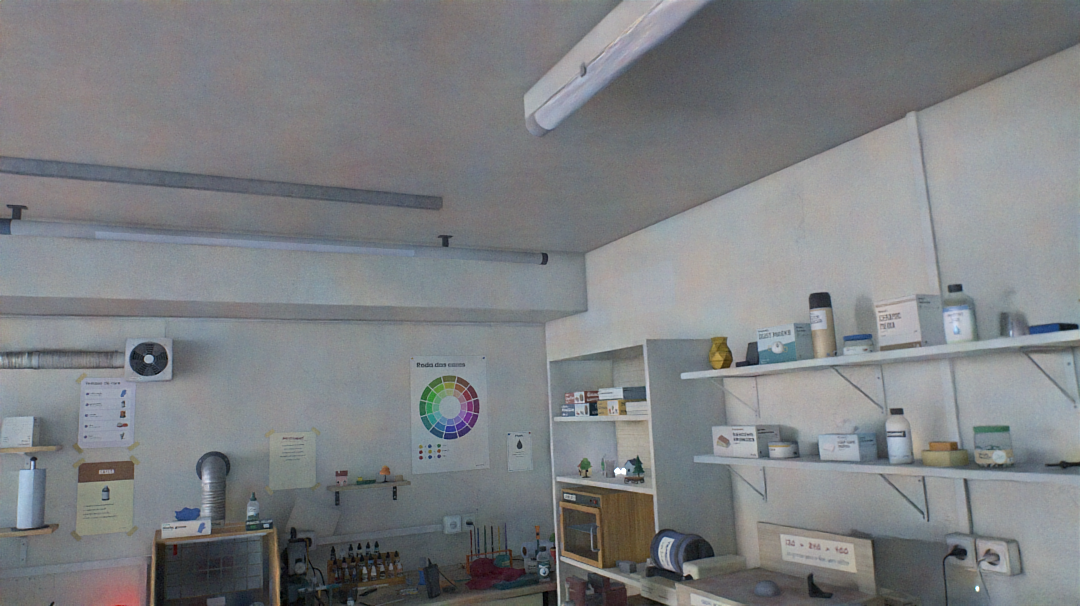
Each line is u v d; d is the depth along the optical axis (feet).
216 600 8.712
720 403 8.682
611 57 4.672
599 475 10.128
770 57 5.374
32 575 9.148
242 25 4.603
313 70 5.259
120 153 6.649
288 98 5.698
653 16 4.239
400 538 11.384
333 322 11.469
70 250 8.599
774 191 8.107
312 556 10.749
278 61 5.098
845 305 7.176
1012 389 5.662
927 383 6.338
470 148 6.981
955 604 6.013
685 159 7.569
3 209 8.125
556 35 4.930
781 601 5.569
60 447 9.388
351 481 11.190
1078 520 5.183
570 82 5.148
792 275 7.826
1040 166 5.516
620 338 10.892
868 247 6.949
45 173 6.686
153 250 9.021
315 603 9.514
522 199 8.750
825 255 7.424
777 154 7.530
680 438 8.332
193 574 9.085
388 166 7.376
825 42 5.172
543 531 12.511
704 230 9.196
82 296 8.577
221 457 10.367
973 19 4.907
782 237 7.976
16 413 9.363
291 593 8.705
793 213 7.840
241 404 10.653
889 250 6.735
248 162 7.062
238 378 10.694
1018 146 5.673
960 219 6.105
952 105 6.195
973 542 5.753
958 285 5.578
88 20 4.434
